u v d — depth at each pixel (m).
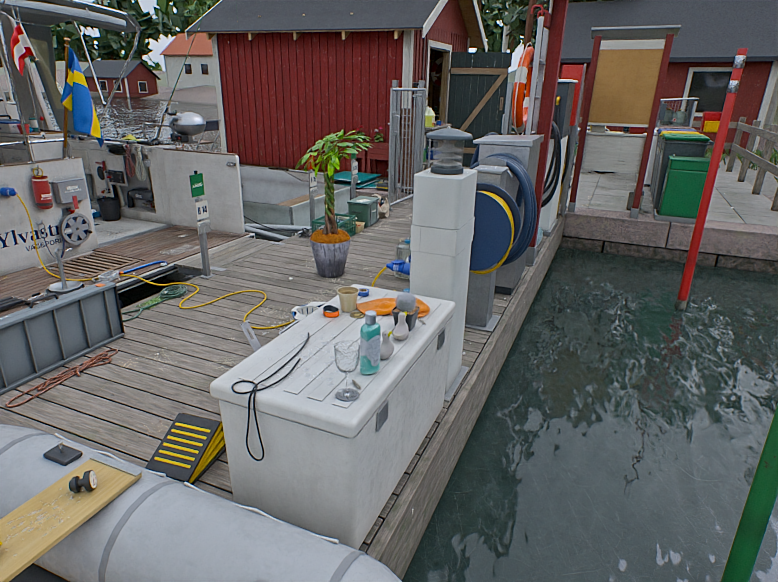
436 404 2.331
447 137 2.229
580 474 2.766
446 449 2.393
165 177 5.385
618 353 4.046
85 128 4.085
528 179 3.466
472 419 2.906
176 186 5.316
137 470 1.556
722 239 5.990
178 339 3.139
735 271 5.963
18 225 4.119
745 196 7.816
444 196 2.265
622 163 6.271
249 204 6.425
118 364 2.841
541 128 4.205
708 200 4.527
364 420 1.521
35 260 4.284
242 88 9.265
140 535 1.398
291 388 1.615
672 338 4.314
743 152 8.976
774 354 4.094
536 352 4.029
